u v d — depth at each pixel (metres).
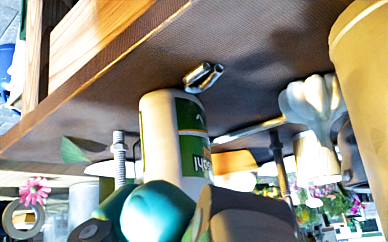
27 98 0.391
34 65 0.392
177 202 0.092
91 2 0.338
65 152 0.360
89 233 0.112
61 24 0.386
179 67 0.241
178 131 0.251
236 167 0.465
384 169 0.171
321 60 0.256
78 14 0.356
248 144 0.468
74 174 0.780
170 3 0.191
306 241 8.746
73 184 0.887
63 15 0.435
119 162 0.338
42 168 0.695
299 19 0.202
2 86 1.433
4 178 0.738
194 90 0.263
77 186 0.869
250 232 0.054
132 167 0.486
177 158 0.244
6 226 0.910
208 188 0.068
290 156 0.554
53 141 0.360
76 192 0.865
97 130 0.344
